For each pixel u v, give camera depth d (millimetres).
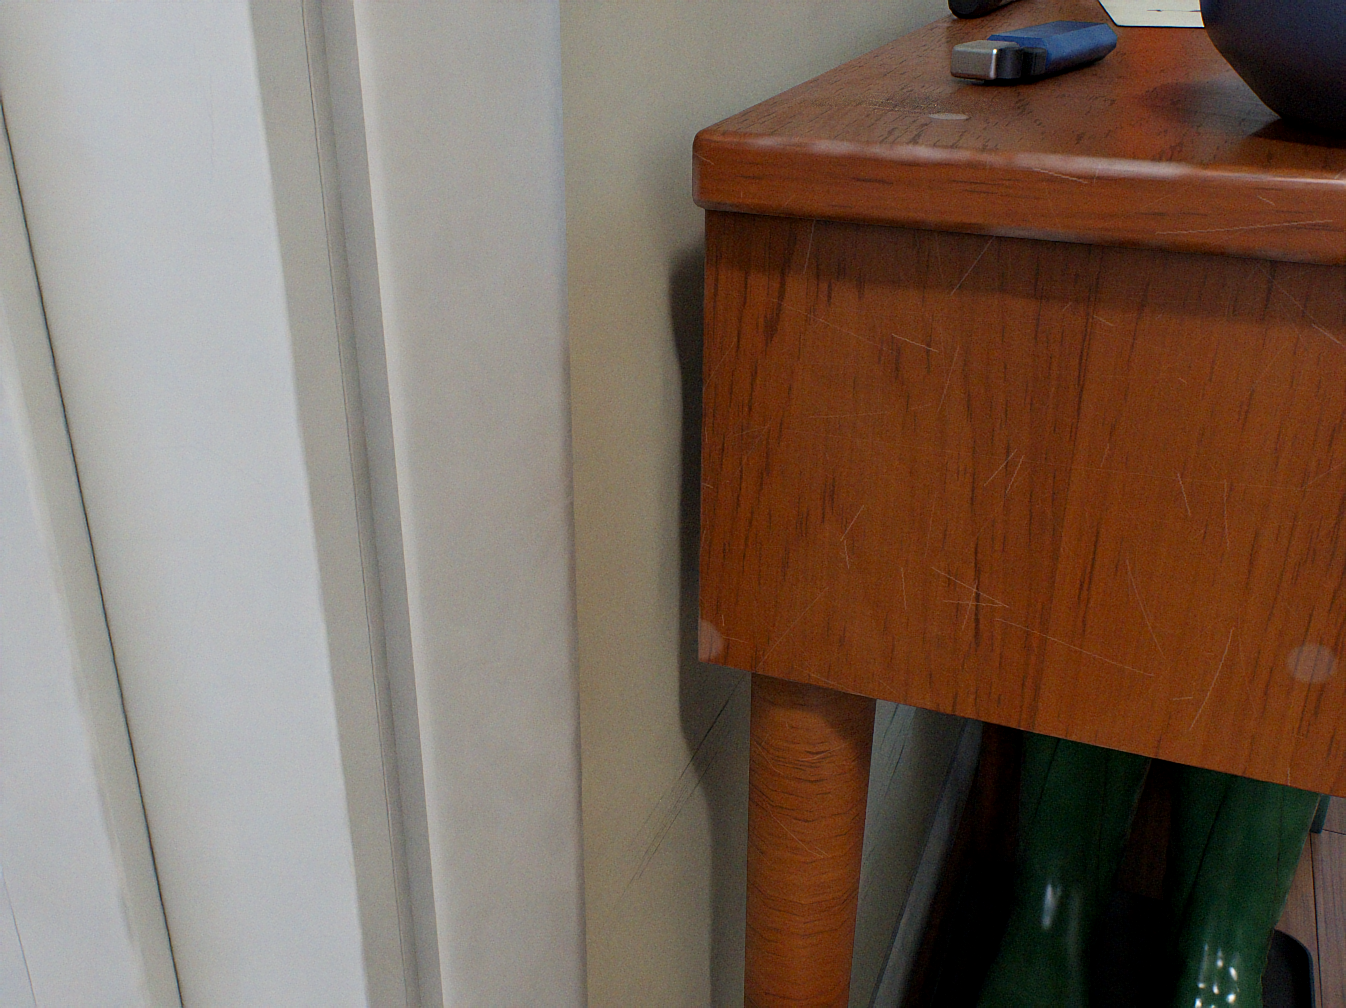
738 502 379
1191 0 653
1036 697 369
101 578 257
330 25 213
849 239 337
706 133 329
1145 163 296
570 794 321
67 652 252
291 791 261
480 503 264
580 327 325
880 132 326
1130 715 361
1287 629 336
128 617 258
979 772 1260
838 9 495
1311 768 348
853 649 385
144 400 234
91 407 240
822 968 458
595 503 351
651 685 418
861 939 928
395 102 220
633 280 351
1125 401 328
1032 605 359
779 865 440
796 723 414
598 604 365
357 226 227
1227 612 340
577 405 330
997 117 347
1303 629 334
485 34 234
